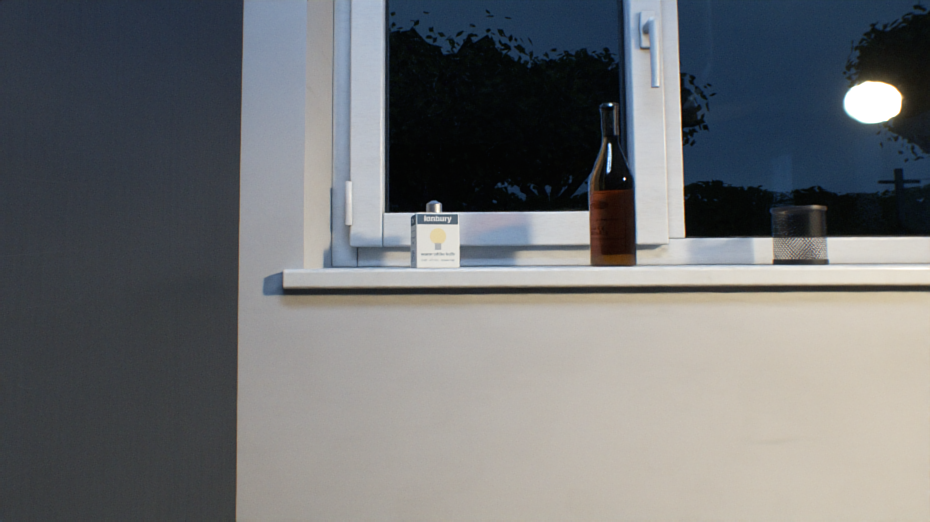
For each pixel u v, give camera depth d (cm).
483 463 85.8
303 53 89.7
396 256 106.2
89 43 52.3
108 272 54.9
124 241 57.6
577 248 105.8
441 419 86.2
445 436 86.1
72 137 49.9
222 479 80.8
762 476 85.0
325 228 102.3
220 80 81.2
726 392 85.8
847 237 105.5
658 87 101.1
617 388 86.1
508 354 86.6
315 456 86.2
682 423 85.6
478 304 87.1
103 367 54.1
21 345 44.0
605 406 86.0
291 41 89.8
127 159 58.2
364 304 87.4
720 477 85.1
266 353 87.2
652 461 85.4
